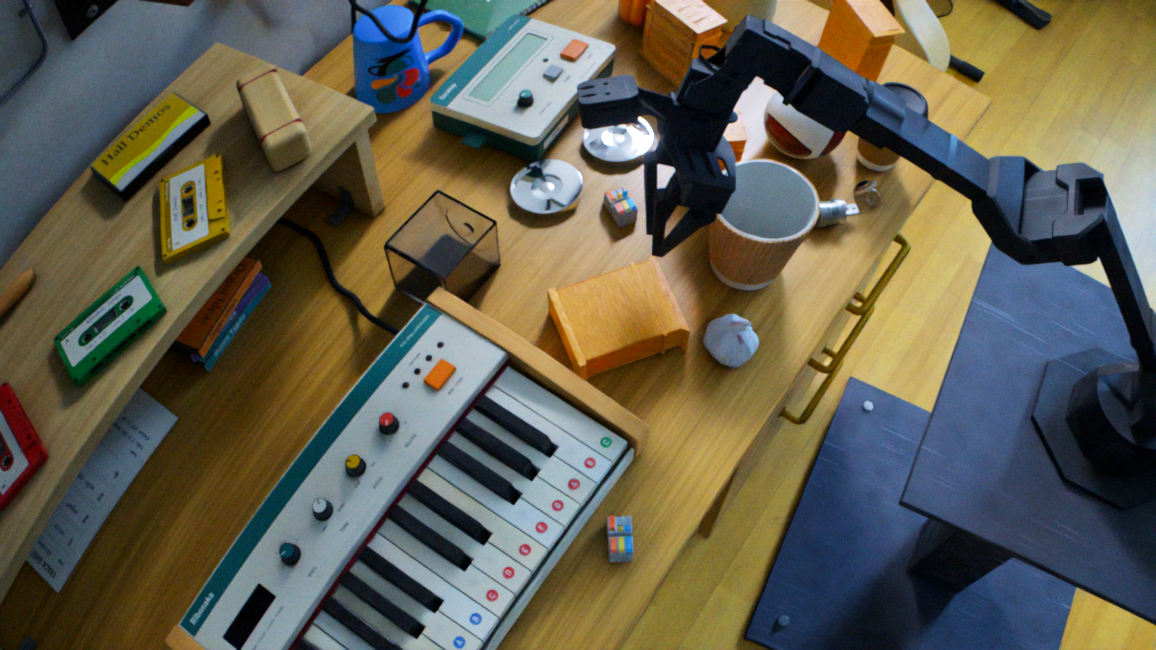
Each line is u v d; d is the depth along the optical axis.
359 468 0.721
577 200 0.887
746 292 0.913
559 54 0.880
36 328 0.587
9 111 0.506
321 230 0.831
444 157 0.877
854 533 1.672
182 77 0.661
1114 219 0.766
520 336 0.853
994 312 1.118
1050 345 1.126
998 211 0.742
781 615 1.612
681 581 1.600
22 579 0.692
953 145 0.728
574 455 0.792
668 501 0.850
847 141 0.985
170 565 0.735
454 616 0.742
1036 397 1.103
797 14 1.021
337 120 0.686
